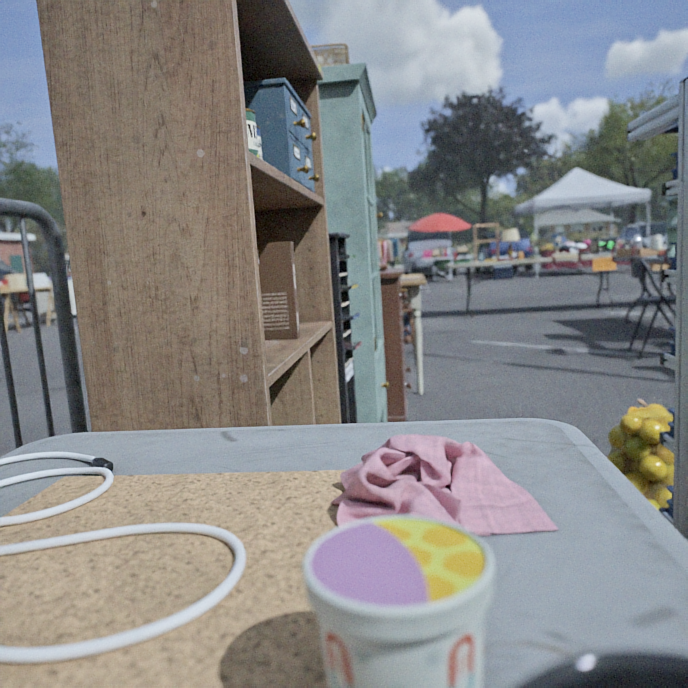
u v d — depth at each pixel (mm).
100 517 440
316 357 1604
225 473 516
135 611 315
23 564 376
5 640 298
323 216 1547
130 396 862
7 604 330
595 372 4224
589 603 303
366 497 401
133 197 818
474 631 208
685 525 1158
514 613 299
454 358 5137
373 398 2146
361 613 193
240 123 787
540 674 136
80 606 324
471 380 4229
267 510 433
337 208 2061
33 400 4535
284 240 1567
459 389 3978
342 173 2042
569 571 334
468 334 6541
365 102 2271
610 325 6515
